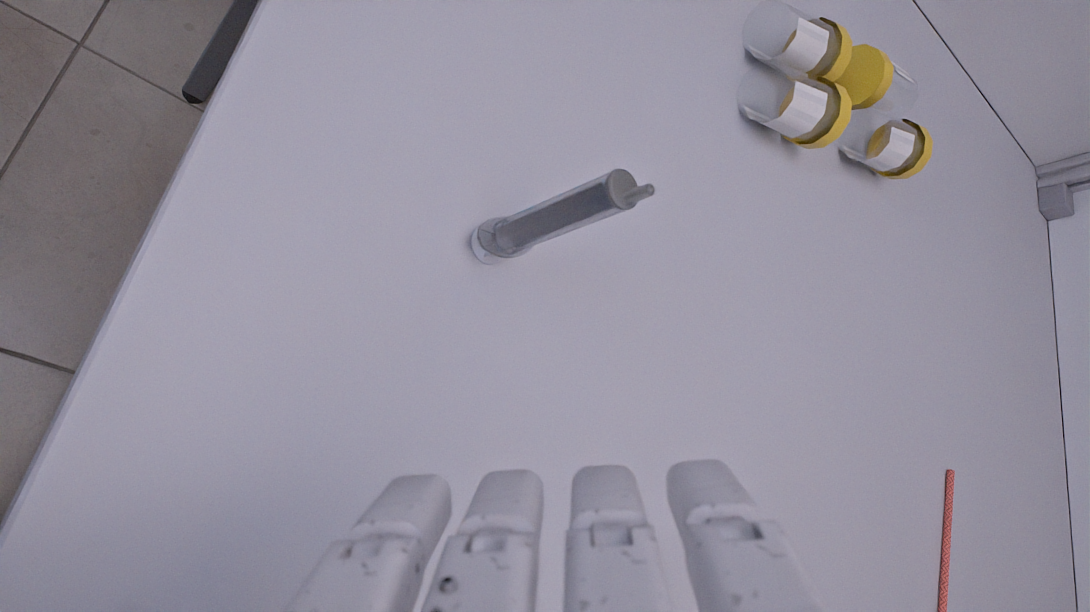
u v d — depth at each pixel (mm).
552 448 287
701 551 105
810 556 391
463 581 100
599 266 323
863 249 498
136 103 954
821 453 417
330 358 233
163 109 975
